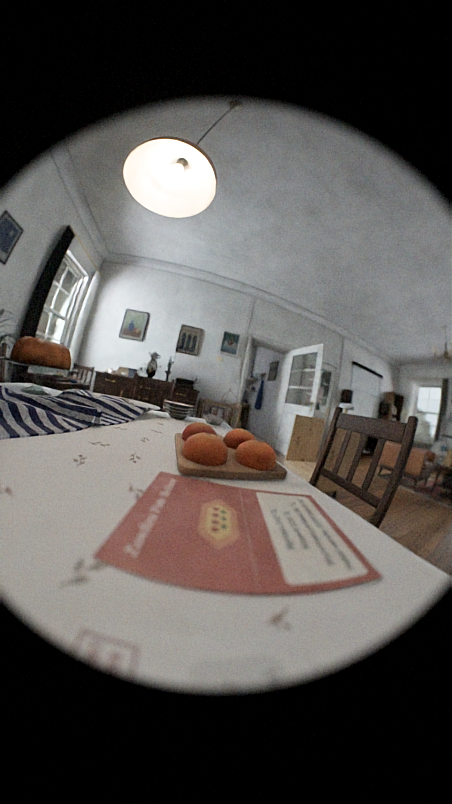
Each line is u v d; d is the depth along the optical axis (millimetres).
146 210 1700
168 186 484
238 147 830
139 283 2889
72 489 132
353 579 79
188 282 3094
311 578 86
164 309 3028
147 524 123
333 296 2837
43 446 183
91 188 1210
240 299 3340
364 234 1389
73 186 1074
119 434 327
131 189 424
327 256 1983
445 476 1496
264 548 118
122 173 1092
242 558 106
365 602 58
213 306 3227
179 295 3072
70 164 766
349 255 1807
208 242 2274
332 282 2481
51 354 426
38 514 87
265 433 4277
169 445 339
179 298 3076
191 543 114
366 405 4325
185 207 552
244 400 5677
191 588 75
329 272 2282
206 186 469
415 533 878
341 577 83
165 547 104
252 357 5846
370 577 77
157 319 3011
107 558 80
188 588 76
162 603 62
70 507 110
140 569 80
